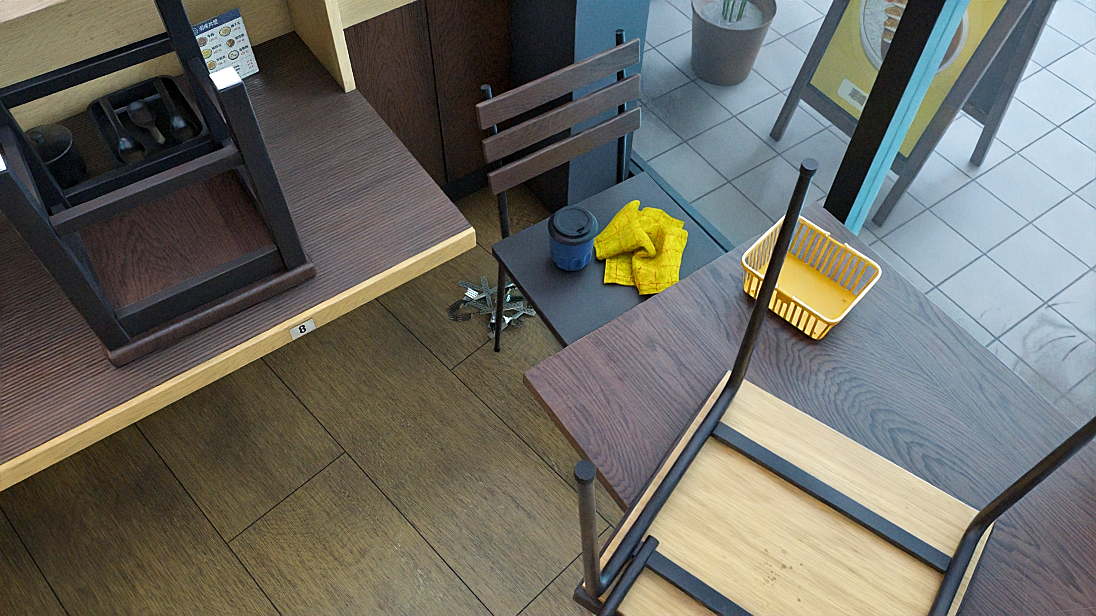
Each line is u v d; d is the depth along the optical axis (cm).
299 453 198.2
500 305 195.6
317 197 147.6
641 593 101.7
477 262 231.0
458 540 186.7
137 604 178.2
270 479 194.5
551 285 169.5
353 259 139.8
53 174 144.1
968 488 114.6
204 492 192.5
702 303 131.7
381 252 140.7
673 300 132.0
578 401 121.6
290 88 163.6
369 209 146.1
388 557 184.4
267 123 158.0
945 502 108.6
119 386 125.8
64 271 110.6
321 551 185.0
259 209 137.2
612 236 174.0
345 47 155.5
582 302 167.2
